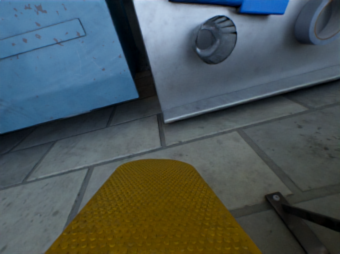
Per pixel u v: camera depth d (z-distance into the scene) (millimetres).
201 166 328
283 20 390
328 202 222
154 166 189
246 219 228
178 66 421
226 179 290
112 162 408
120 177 152
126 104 723
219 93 481
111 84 386
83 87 382
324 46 439
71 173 404
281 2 338
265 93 428
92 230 78
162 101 472
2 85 358
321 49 442
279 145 328
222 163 322
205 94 477
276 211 223
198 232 79
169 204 105
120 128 543
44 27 307
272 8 343
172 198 113
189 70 431
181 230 80
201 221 88
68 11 300
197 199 112
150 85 878
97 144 491
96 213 93
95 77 373
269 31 400
